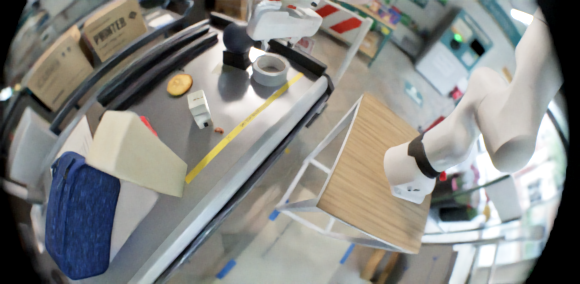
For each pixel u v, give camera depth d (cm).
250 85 45.5
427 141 27.3
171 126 35.4
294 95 46.4
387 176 38.1
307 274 85.9
